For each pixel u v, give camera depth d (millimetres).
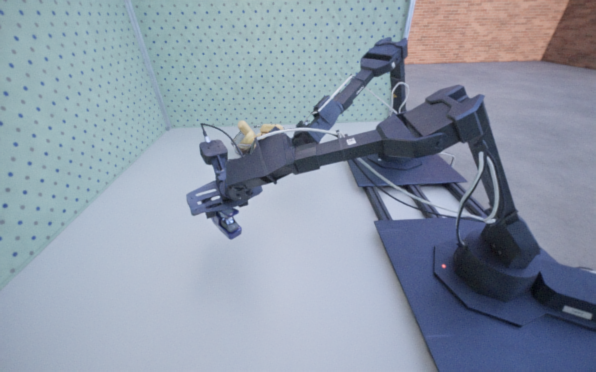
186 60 1215
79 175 802
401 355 450
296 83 1298
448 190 860
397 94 816
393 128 355
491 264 468
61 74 752
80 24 830
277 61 1235
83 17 843
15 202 613
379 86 1326
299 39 1186
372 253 643
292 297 547
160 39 1161
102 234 719
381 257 632
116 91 991
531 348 423
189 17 1118
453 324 458
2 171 588
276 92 1320
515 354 416
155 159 1098
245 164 395
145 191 895
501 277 458
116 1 1012
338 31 1174
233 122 1402
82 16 839
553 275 478
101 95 910
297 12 1125
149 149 1184
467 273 508
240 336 482
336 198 839
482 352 419
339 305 529
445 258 570
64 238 709
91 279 594
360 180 862
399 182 847
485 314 468
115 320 512
